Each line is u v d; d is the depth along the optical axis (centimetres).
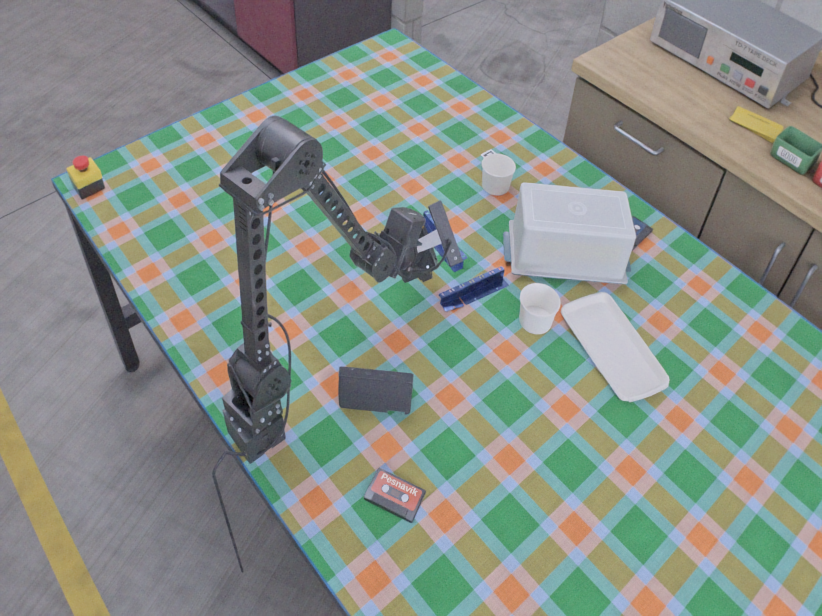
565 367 147.0
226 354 146.1
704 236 183.7
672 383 145.2
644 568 119.8
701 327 155.3
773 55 172.2
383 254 134.1
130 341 223.3
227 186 100.0
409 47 227.5
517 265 161.2
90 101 330.6
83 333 241.1
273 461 130.8
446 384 143.3
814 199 157.2
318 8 312.0
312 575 191.0
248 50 363.3
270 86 210.3
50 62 352.8
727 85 187.0
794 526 125.2
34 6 391.9
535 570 119.2
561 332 153.0
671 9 192.8
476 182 184.5
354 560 119.3
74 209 173.0
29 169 297.1
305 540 121.3
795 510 127.3
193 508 202.0
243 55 360.0
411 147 193.1
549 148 195.3
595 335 152.6
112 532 196.2
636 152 190.0
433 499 127.1
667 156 182.4
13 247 266.7
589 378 145.4
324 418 137.1
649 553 121.5
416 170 186.7
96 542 194.0
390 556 120.0
